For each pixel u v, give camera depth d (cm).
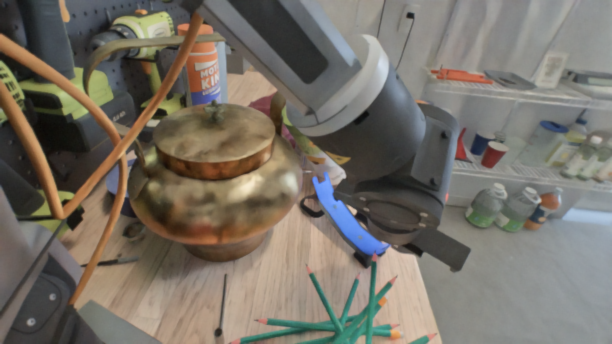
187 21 81.4
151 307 35.2
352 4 128.5
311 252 43.8
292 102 12.5
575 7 119.3
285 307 36.5
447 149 16.5
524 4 121.7
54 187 19.6
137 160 35.8
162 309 35.1
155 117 63.2
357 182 19.0
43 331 19.3
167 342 32.2
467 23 128.1
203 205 30.2
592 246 169.6
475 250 160.3
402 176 15.7
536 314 131.8
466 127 157.5
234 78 104.7
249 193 31.8
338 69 11.6
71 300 24.5
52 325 20.2
